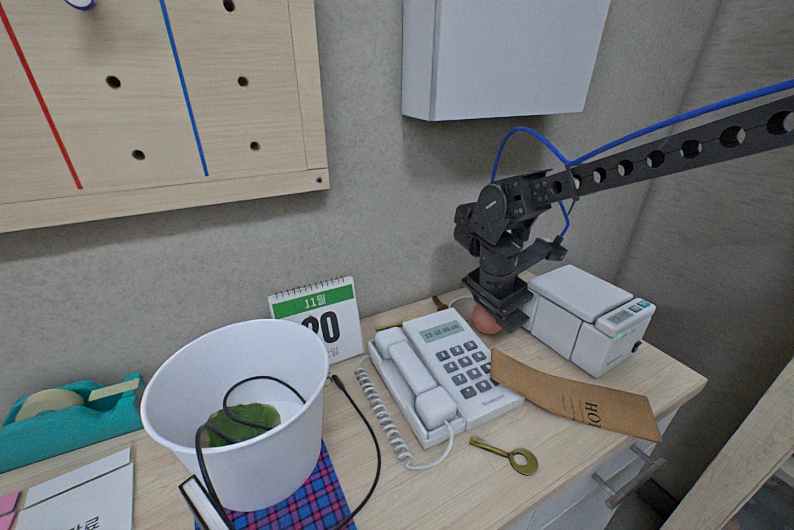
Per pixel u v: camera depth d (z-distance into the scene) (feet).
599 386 1.768
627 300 1.849
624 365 1.919
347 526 1.220
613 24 2.156
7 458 1.341
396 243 2.111
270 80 1.341
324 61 1.494
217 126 1.326
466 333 1.921
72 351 1.529
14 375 1.464
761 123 0.831
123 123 1.194
